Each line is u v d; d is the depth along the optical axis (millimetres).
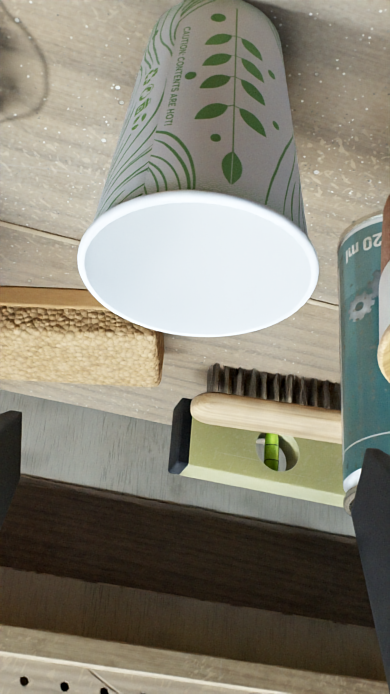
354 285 393
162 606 578
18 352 492
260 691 531
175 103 272
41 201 420
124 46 330
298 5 307
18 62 343
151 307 308
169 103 273
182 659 525
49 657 502
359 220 406
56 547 575
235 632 585
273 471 588
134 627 566
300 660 589
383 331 304
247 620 591
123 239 307
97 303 479
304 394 548
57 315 477
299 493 598
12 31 329
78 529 586
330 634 604
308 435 549
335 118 353
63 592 563
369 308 378
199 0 306
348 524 651
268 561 616
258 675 534
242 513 629
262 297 302
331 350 520
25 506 582
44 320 476
